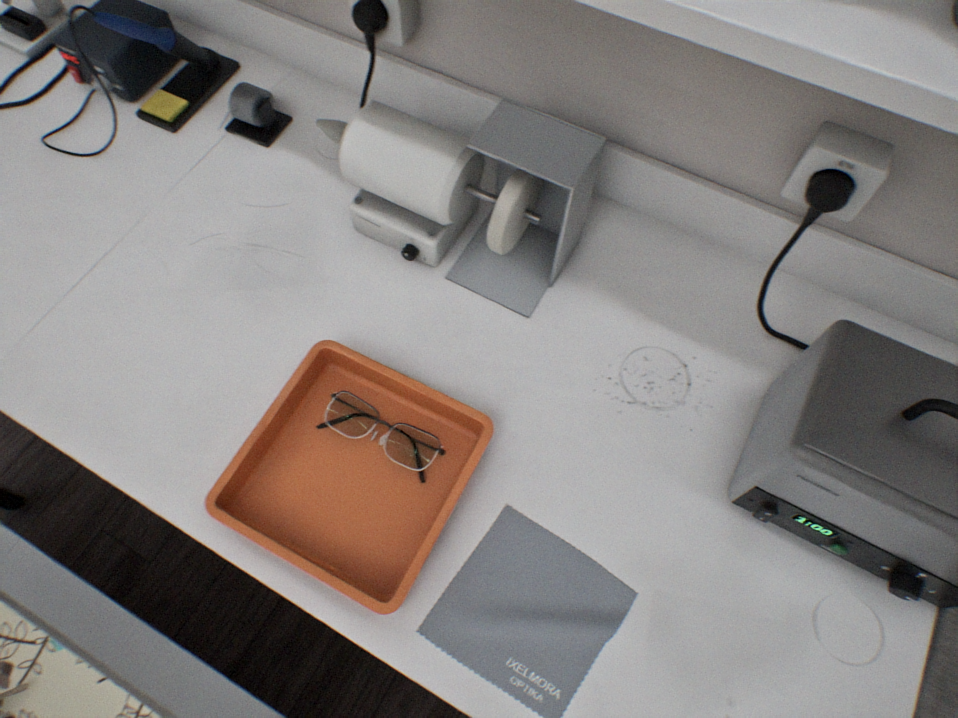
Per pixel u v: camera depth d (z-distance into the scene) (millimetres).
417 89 852
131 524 1528
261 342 738
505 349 734
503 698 573
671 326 747
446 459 671
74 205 829
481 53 769
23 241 803
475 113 833
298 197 835
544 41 711
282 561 627
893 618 603
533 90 773
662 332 744
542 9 680
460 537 638
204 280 776
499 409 700
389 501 651
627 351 733
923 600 610
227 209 826
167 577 1473
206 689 1165
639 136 748
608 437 686
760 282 775
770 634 597
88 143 878
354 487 657
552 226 796
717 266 786
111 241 803
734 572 622
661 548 633
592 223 815
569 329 746
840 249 713
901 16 388
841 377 538
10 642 606
